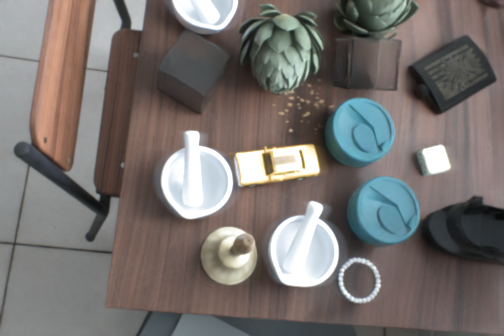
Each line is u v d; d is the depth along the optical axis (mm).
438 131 926
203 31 846
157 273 779
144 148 818
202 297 783
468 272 875
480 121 947
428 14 979
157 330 1188
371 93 918
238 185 834
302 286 767
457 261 875
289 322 1249
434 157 887
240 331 1213
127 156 810
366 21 870
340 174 871
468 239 795
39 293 1435
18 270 1438
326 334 1259
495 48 991
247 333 1224
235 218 820
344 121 828
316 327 1258
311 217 770
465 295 864
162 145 825
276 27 810
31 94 1556
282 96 884
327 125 845
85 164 1539
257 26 844
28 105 1547
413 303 844
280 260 805
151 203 801
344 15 900
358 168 880
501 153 940
